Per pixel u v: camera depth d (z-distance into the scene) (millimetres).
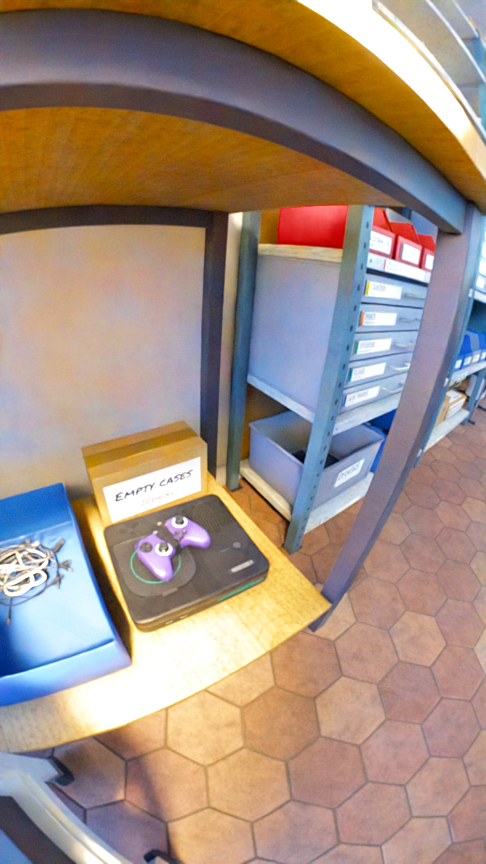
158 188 369
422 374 319
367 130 120
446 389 1068
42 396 615
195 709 449
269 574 607
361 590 735
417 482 1164
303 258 606
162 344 743
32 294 511
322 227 550
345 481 916
